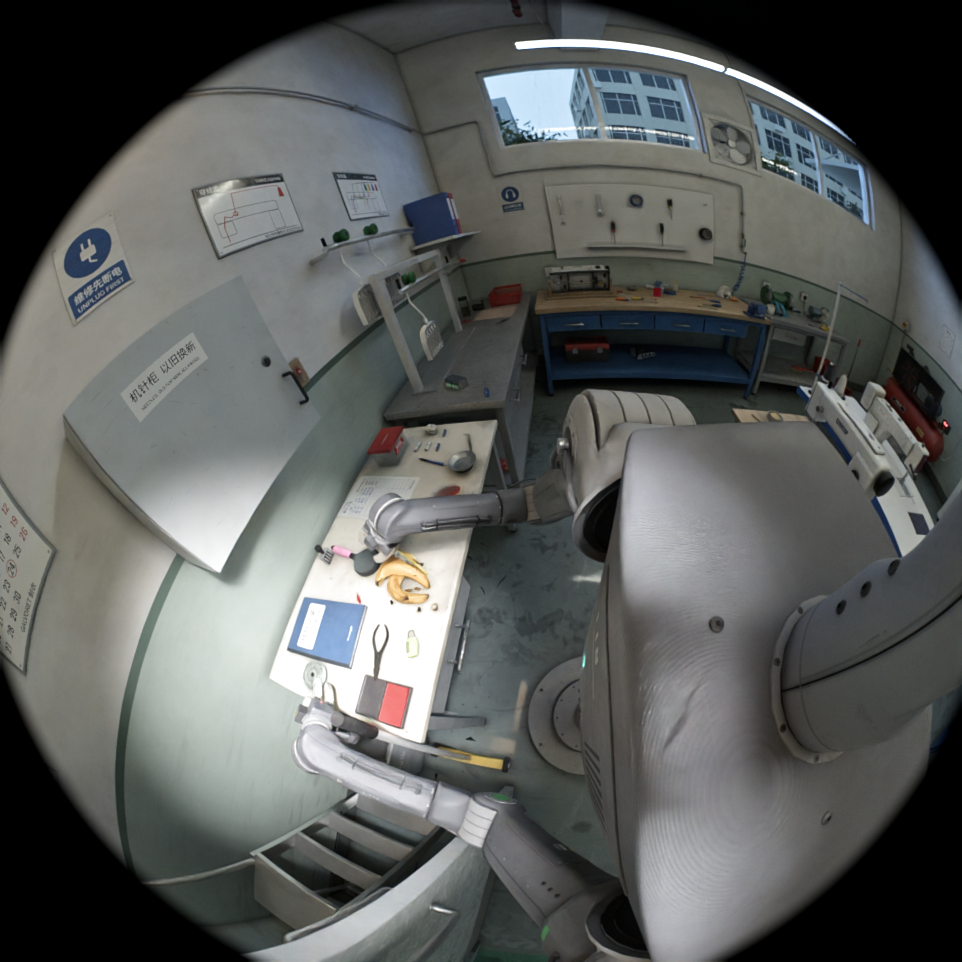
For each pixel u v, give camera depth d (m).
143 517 0.337
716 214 1.336
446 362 1.585
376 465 1.226
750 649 0.075
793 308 1.466
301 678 0.693
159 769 0.242
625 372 2.270
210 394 0.427
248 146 0.285
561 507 0.476
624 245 1.814
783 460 0.117
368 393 1.283
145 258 0.232
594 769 0.145
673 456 0.137
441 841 0.795
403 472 1.153
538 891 0.129
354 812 0.891
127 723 0.222
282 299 0.739
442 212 1.326
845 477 0.097
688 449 0.137
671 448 0.140
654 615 0.094
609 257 2.016
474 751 1.078
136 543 0.381
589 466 0.232
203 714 0.458
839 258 0.892
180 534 0.381
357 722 0.434
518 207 1.798
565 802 0.853
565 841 0.725
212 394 0.432
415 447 1.216
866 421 0.682
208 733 0.449
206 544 0.438
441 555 0.873
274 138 0.348
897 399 1.054
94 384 0.172
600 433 0.229
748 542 0.099
